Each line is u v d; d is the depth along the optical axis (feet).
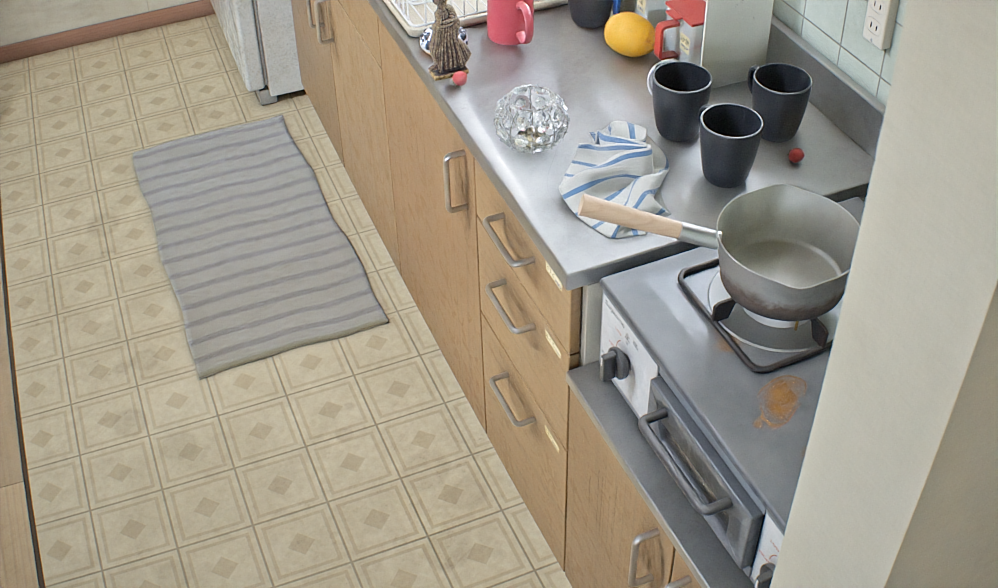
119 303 8.243
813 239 4.748
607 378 4.739
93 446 7.103
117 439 7.168
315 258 8.719
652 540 4.728
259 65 10.191
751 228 4.755
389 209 7.971
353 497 6.908
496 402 6.562
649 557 4.817
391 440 7.305
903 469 2.054
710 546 4.354
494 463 7.182
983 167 1.666
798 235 4.778
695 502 4.005
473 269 6.270
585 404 4.980
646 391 4.630
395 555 6.567
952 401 1.870
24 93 10.603
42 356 7.743
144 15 11.558
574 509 5.672
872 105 5.424
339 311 8.238
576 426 5.287
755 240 4.788
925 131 1.775
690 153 5.520
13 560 6.306
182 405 7.454
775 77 5.643
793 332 4.524
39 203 9.193
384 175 7.841
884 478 2.122
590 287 4.884
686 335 4.503
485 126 5.663
